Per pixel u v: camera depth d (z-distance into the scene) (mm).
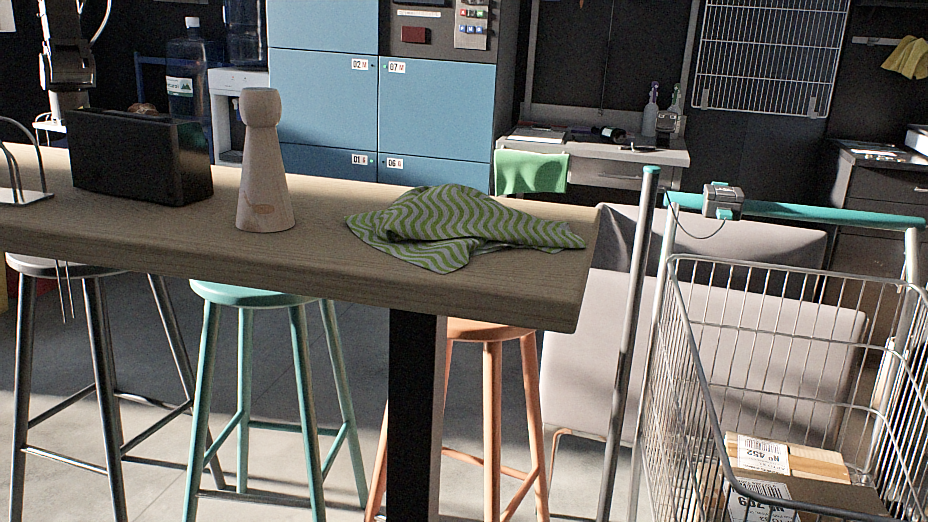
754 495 754
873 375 2877
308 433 1537
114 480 1640
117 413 2021
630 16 3114
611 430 1435
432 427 910
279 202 795
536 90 3304
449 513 1959
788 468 1248
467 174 3031
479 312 681
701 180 3266
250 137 774
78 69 1237
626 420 1779
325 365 2706
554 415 1839
